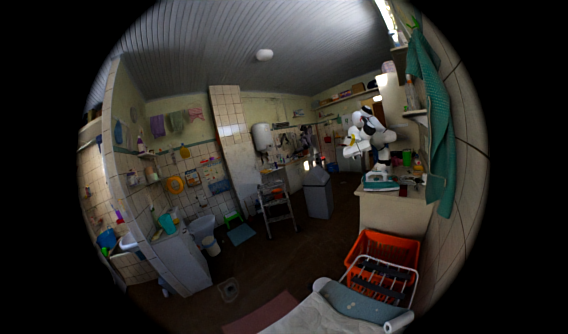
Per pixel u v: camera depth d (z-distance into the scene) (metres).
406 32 0.289
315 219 1.917
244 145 2.324
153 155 1.323
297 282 0.967
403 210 0.593
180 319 0.427
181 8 0.350
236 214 2.234
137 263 0.744
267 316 0.642
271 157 3.044
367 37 1.158
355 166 3.249
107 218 0.821
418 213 0.512
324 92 3.625
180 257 0.836
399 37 0.365
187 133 1.912
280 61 1.764
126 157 0.723
